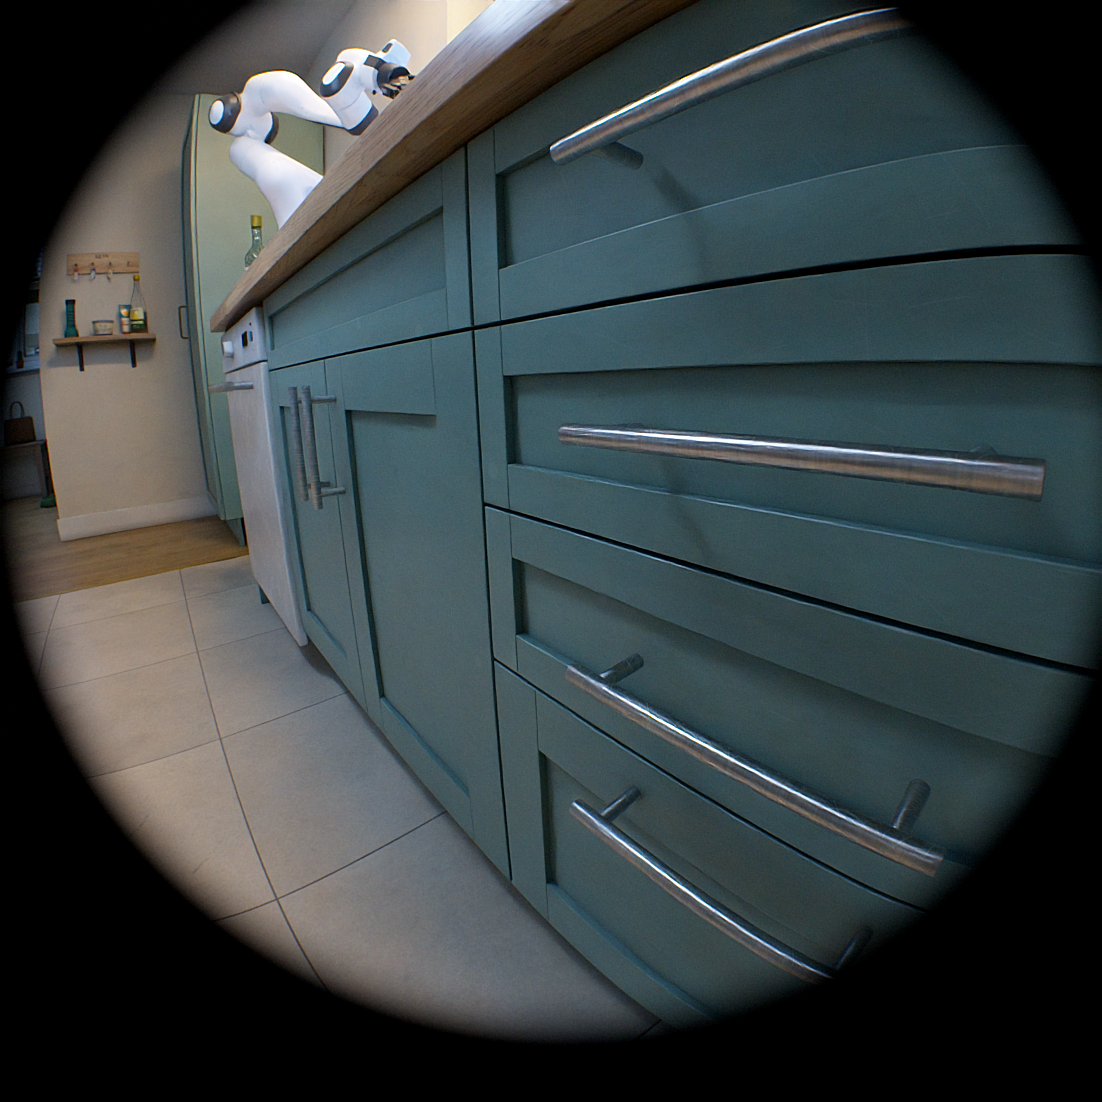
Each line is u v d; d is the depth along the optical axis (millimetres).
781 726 245
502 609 416
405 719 672
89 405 2226
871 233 177
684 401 262
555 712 380
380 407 550
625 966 364
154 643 1270
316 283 670
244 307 1023
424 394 466
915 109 161
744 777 204
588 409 317
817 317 199
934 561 178
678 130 239
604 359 290
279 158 1256
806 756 236
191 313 2179
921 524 186
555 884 437
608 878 375
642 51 237
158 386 2443
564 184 304
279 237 653
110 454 2321
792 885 239
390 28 1589
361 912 580
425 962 516
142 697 1020
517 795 448
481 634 450
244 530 2396
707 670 276
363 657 747
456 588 474
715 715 276
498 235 350
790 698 239
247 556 2011
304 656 1241
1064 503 148
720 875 277
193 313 2095
